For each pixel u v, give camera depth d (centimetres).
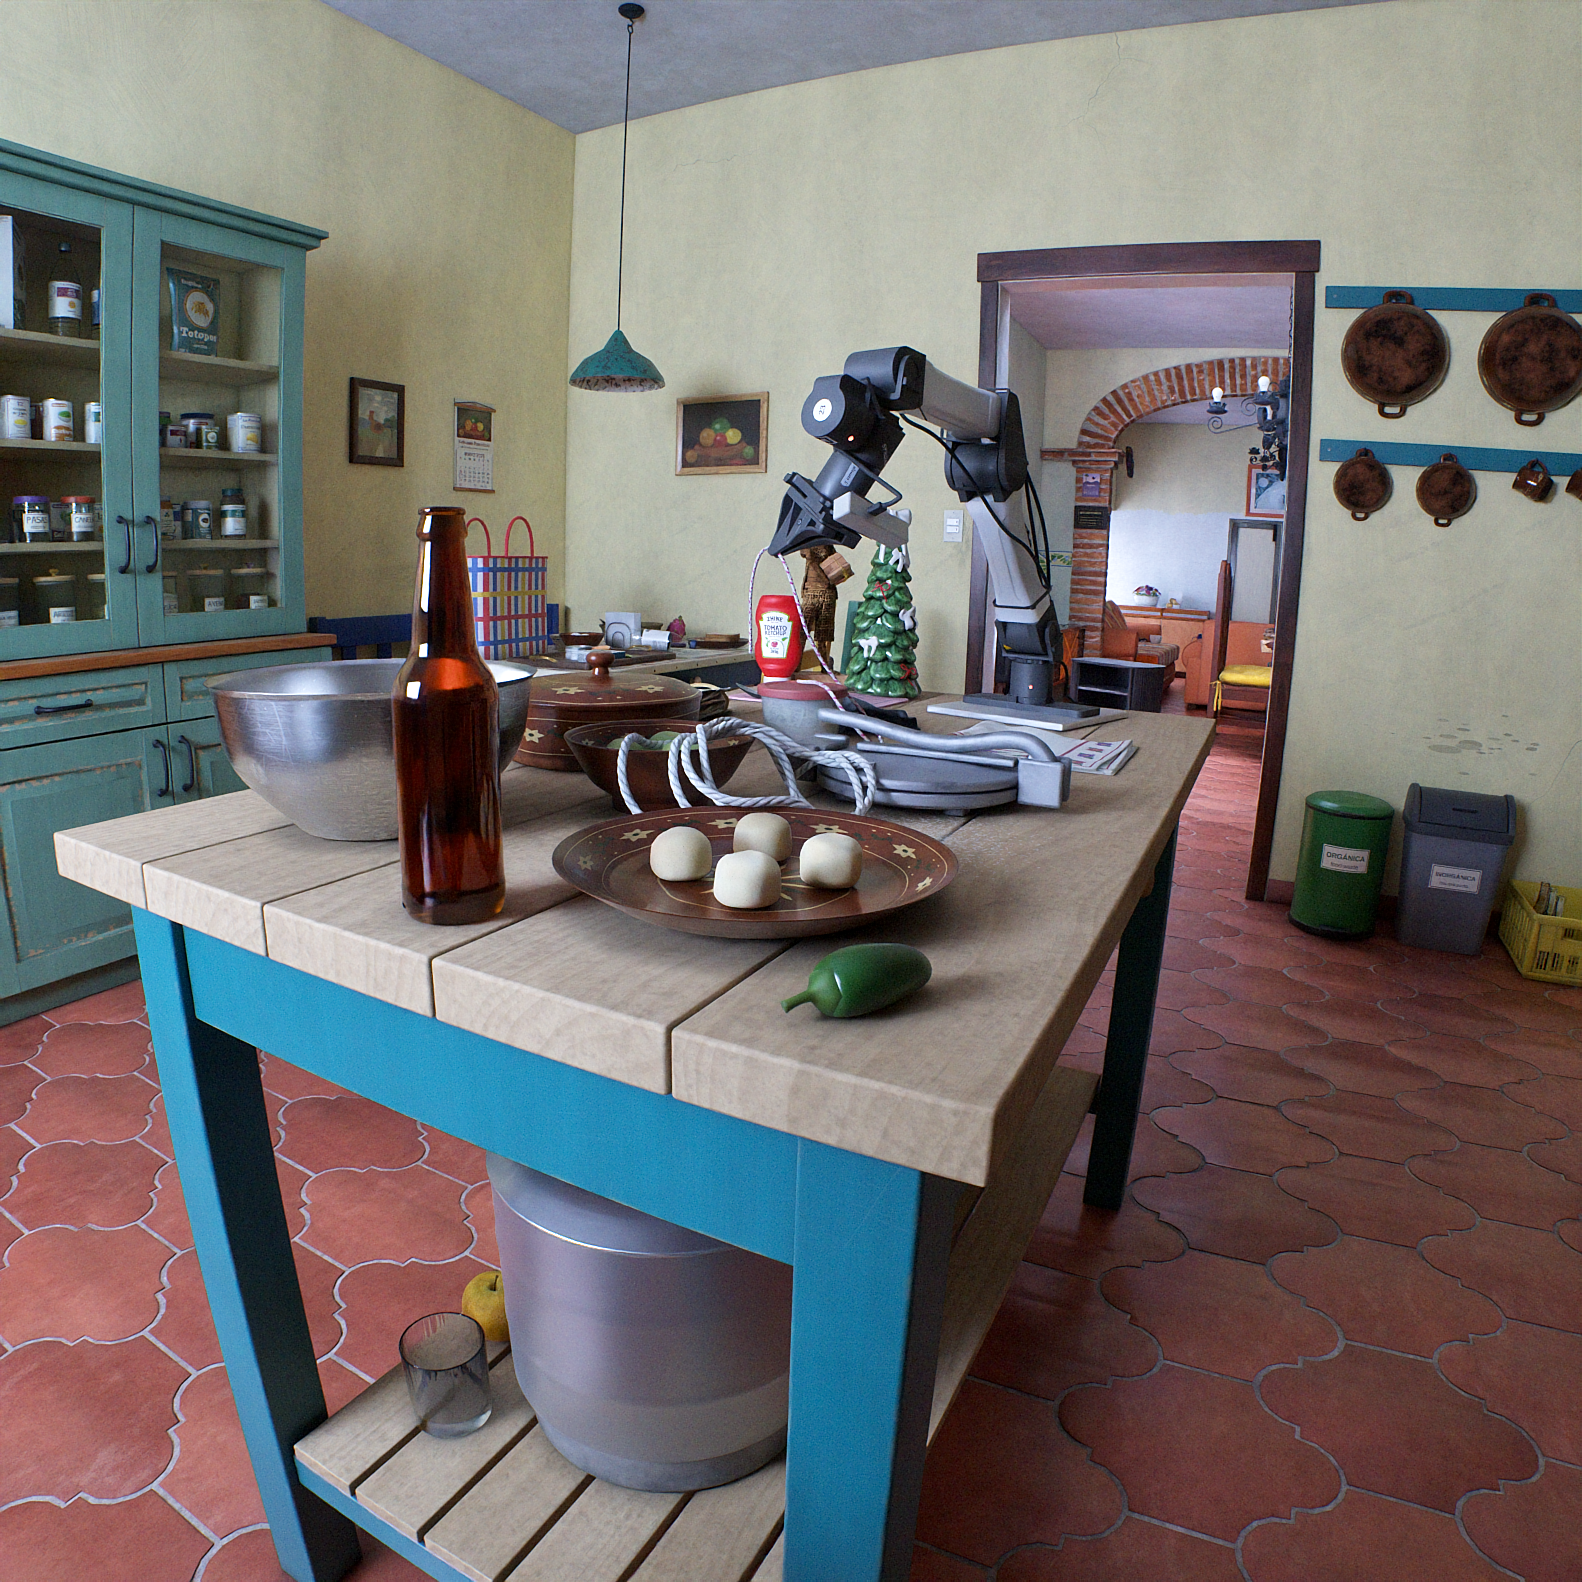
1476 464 271.5
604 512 423.2
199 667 240.3
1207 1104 197.0
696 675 331.2
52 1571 86.2
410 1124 182.2
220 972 69.8
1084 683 672.8
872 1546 49.8
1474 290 261.2
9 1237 136.0
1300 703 312.3
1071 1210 162.2
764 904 55.6
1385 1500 100.5
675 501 406.3
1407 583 289.8
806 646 391.4
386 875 63.6
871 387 101.7
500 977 48.5
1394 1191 162.7
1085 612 820.0
